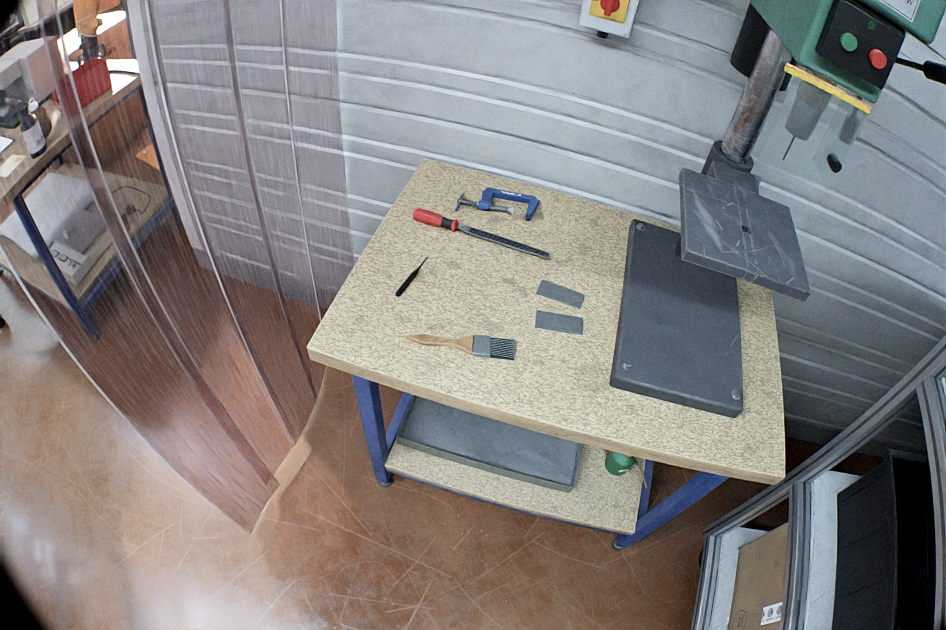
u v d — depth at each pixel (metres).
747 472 0.792
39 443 1.270
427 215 1.061
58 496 1.173
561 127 1.100
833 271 1.141
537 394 0.849
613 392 0.867
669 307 0.965
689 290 1.002
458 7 0.946
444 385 0.839
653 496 1.552
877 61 0.396
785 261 0.696
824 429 1.645
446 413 1.456
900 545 0.796
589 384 0.873
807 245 1.116
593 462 1.408
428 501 1.472
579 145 1.122
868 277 1.111
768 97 0.733
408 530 1.402
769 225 0.750
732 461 0.796
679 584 1.350
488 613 1.260
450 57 1.035
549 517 1.329
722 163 0.851
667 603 1.306
